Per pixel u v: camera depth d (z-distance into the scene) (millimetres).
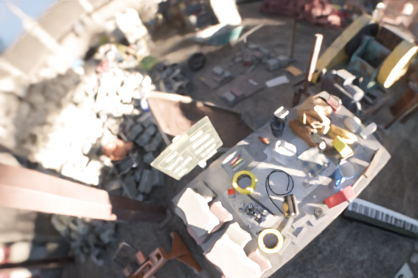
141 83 1156
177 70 1662
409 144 1689
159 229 1509
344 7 3112
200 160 684
